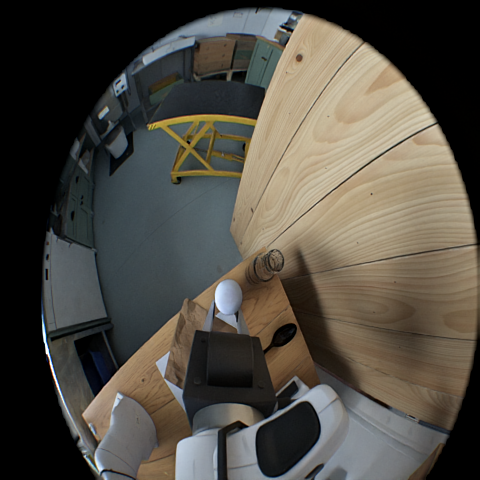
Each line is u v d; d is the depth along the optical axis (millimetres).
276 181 374
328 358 555
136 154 780
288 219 417
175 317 290
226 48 425
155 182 898
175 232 981
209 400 86
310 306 528
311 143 213
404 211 118
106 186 659
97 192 600
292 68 112
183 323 294
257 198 515
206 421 75
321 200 277
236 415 81
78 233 356
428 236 88
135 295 865
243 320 223
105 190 660
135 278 866
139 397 242
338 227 269
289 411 55
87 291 470
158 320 934
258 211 559
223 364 101
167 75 474
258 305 348
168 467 242
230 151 1110
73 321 253
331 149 185
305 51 65
